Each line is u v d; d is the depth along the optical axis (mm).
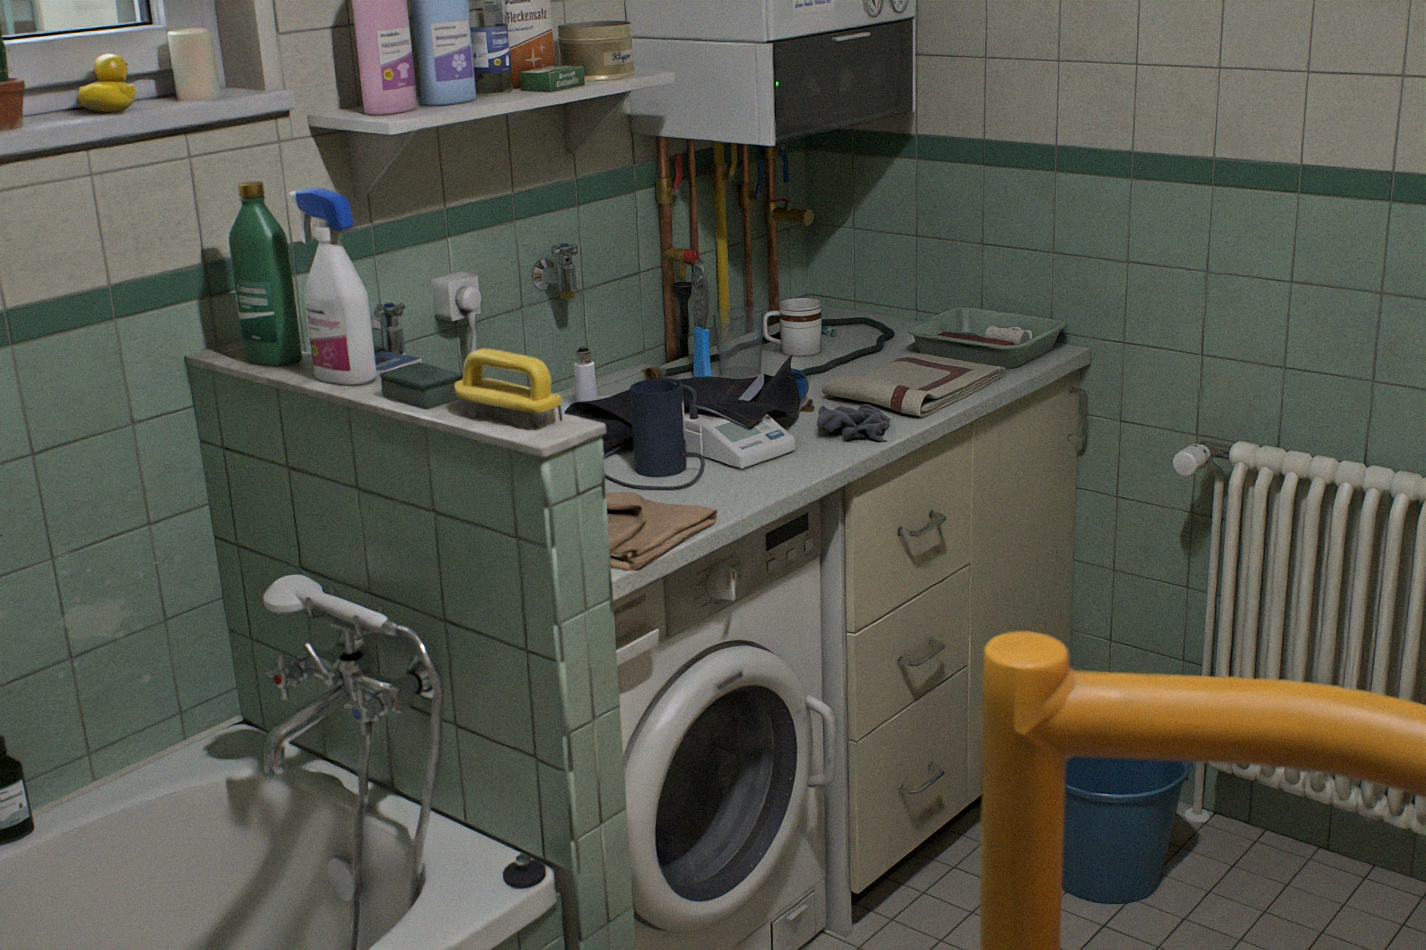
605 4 2932
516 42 2672
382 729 2363
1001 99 3129
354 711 2160
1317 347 2874
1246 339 2953
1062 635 3340
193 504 2472
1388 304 2775
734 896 2626
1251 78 2814
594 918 2209
